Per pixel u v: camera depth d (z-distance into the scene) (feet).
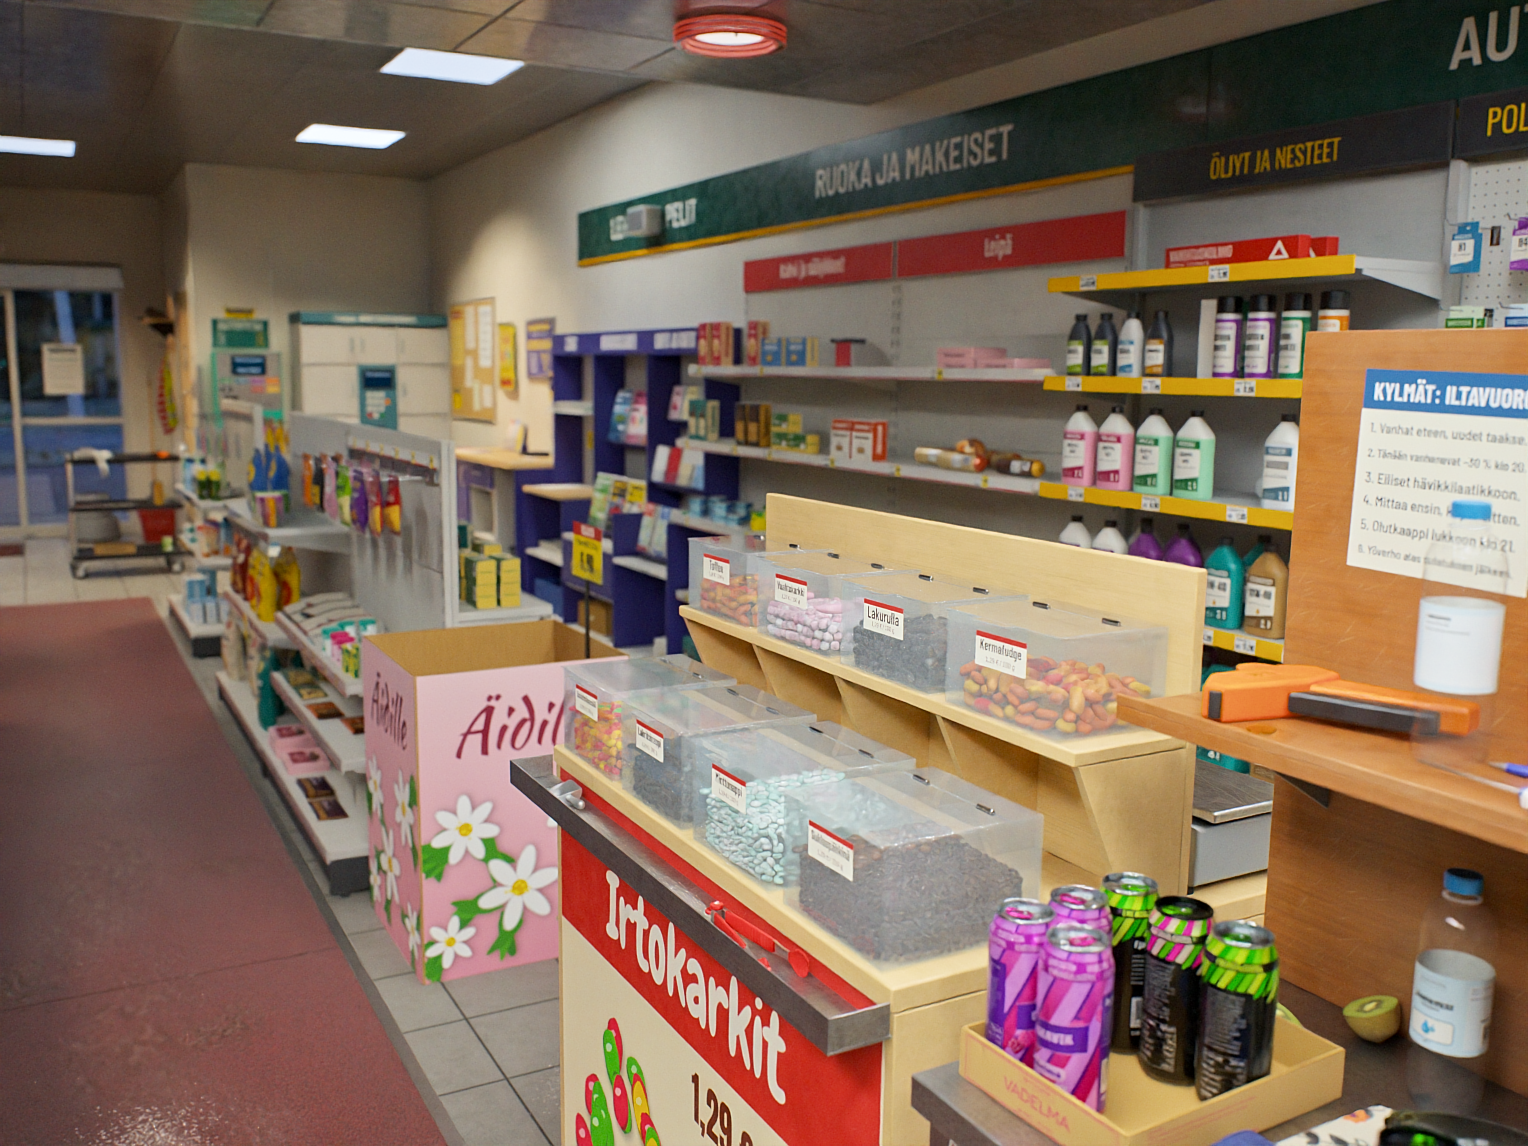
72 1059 9.504
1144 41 12.567
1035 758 5.624
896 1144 4.476
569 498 23.624
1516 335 3.920
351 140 27.947
